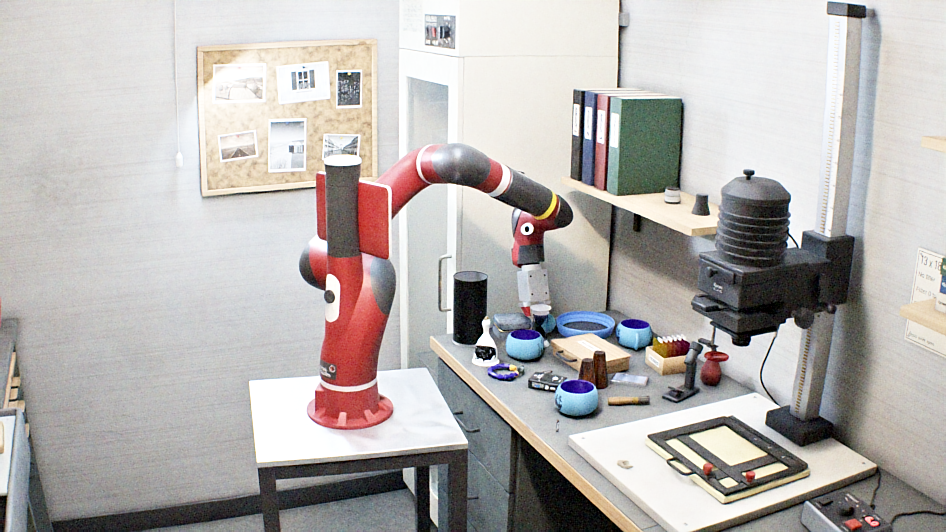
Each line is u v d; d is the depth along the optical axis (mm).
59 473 2974
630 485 1830
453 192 2686
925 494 1771
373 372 2091
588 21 2685
